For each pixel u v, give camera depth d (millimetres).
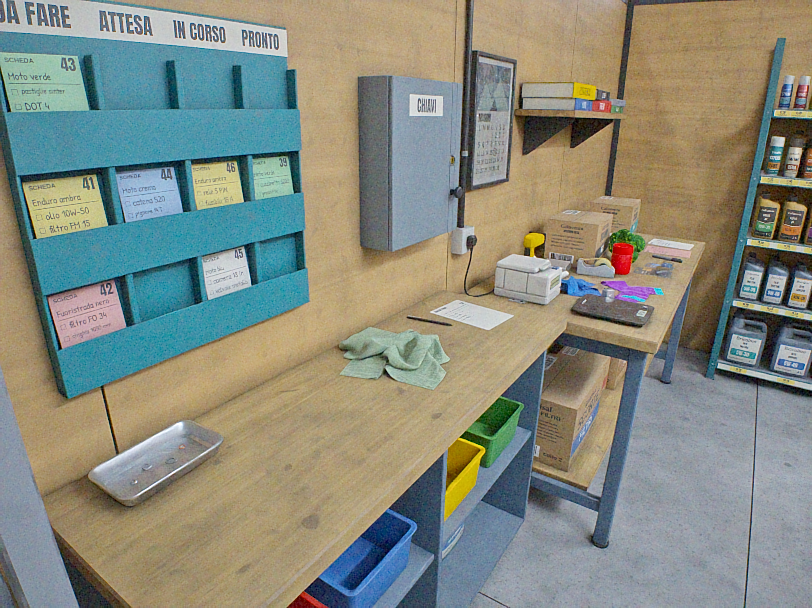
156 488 790
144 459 875
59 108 693
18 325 721
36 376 755
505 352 1316
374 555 1201
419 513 1199
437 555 1206
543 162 2370
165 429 916
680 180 3201
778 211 2650
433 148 1366
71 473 829
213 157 934
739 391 2900
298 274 1141
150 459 876
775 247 2669
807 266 2931
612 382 2510
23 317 725
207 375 1029
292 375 1189
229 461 890
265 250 1086
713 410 2710
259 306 1064
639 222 3415
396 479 853
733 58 2854
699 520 1952
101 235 765
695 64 2972
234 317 1015
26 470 401
